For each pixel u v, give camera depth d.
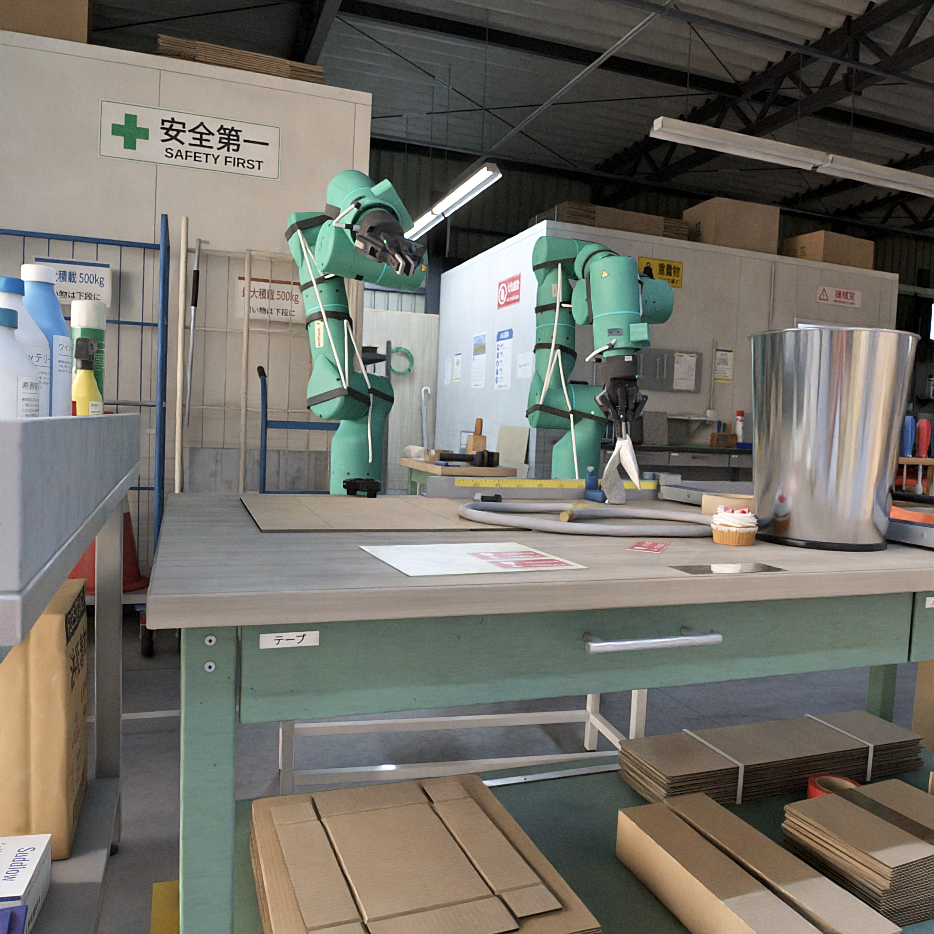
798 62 5.831
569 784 1.680
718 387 6.626
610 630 0.859
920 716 2.162
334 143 3.723
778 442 1.128
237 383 3.652
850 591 0.938
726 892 1.146
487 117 7.507
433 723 2.131
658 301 1.681
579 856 1.394
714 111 6.819
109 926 1.399
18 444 0.436
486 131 7.919
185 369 3.568
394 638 0.774
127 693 2.580
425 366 8.402
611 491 1.626
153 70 3.425
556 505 1.409
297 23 5.717
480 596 0.770
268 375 3.631
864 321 7.138
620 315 1.560
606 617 0.856
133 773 2.010
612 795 1.636
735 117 7.295
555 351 1.980
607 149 8.214
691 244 6.432
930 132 7.207
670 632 0.887
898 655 1.016
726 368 6.640
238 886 1.256
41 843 1.198
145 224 3.464
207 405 3.613
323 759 2.155
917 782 1.741
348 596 0.724
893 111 6.946
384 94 6.971
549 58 6.199
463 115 7.436
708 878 1.182
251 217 3.618
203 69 3.496
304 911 1.073
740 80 6.406
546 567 0.866
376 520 1.179
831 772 1.703
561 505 1.408
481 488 1.651
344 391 1.753
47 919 1.142
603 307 1.573
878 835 1.268
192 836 0.720
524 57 6.155
